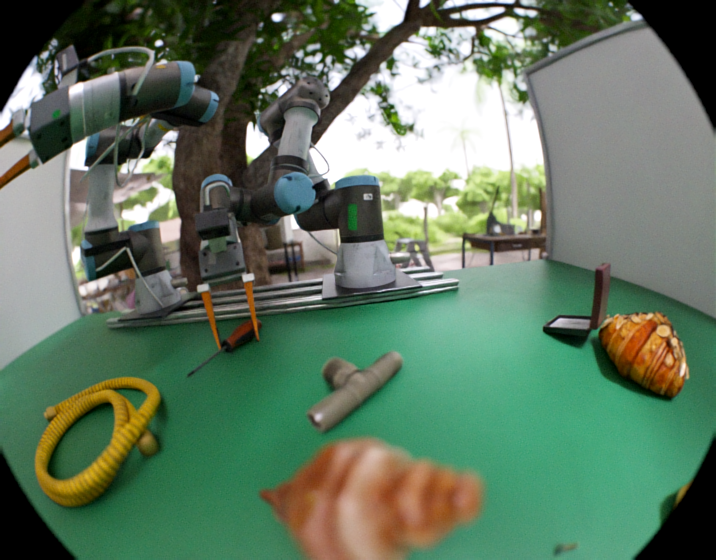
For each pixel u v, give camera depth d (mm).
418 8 1128
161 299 380
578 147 371
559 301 293
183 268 1677
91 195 194
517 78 3129
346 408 150
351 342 274
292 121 298
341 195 393
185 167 1018
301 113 297
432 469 58
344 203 393
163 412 141
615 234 325
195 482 84
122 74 61
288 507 55
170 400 160
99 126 76
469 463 99
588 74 185
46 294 242
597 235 395
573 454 69
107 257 255
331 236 5785
